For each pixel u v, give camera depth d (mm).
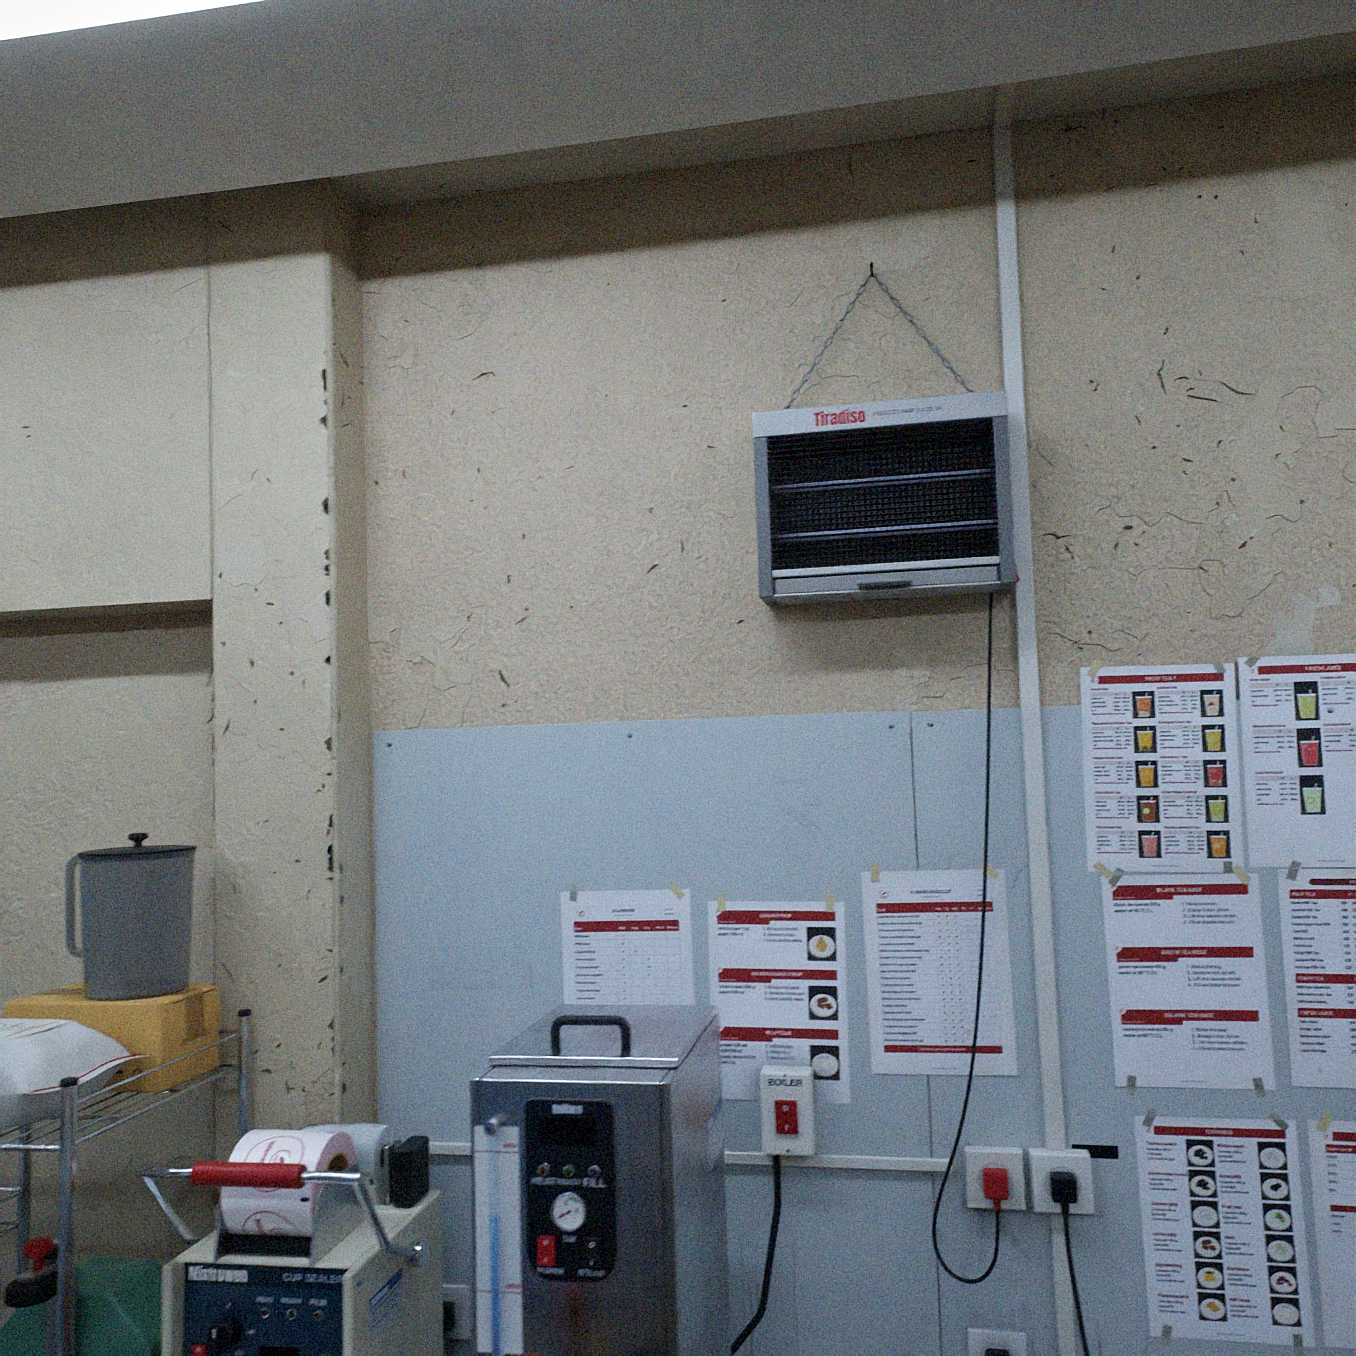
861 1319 1803
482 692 1987
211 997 1846
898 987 1820
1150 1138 1738
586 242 1998
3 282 2075
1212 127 1813
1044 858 1781
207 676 2087
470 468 2016
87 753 2123
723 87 1573
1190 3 1437
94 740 2122
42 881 2124
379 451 2051
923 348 1877
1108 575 1801
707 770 1900
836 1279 1813
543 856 1944
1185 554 1782
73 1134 1484
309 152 1705
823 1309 1814
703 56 1503
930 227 1886
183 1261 1587
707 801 1897
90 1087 1644
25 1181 1931
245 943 1911
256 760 1927
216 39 1443
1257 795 1738
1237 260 1794
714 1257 1553
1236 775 1745
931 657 1845
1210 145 1812
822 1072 1835
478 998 1951
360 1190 1508
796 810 1868
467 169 1960
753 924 1869
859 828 1847
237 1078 1899
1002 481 1731
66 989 1861
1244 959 1728
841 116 1837
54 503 2029
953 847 1818
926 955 1815
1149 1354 1723
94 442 2021
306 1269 1550
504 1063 1424
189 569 1972
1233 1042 1725
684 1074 1408
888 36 1476
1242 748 1747
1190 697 1764
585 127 1659
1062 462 1825
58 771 2132
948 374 1867
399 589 2028
